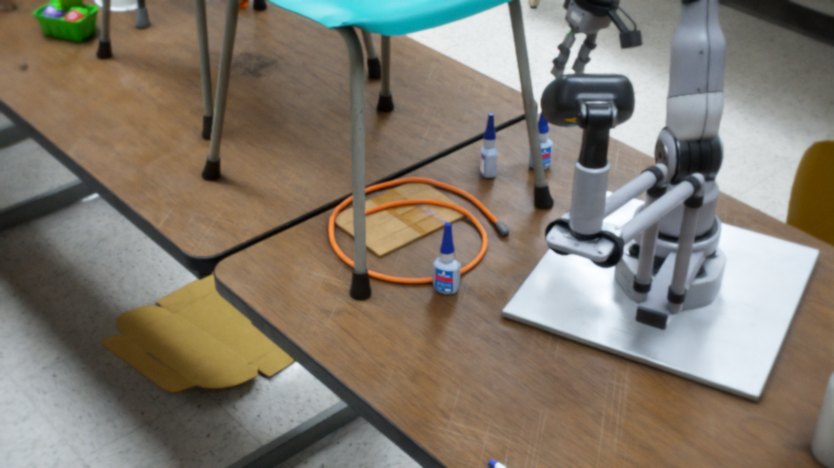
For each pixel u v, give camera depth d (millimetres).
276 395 2470
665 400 1398
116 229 2989
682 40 1377
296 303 1553
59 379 2507
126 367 2541
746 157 3312
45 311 2704
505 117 1987
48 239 2950
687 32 1374
